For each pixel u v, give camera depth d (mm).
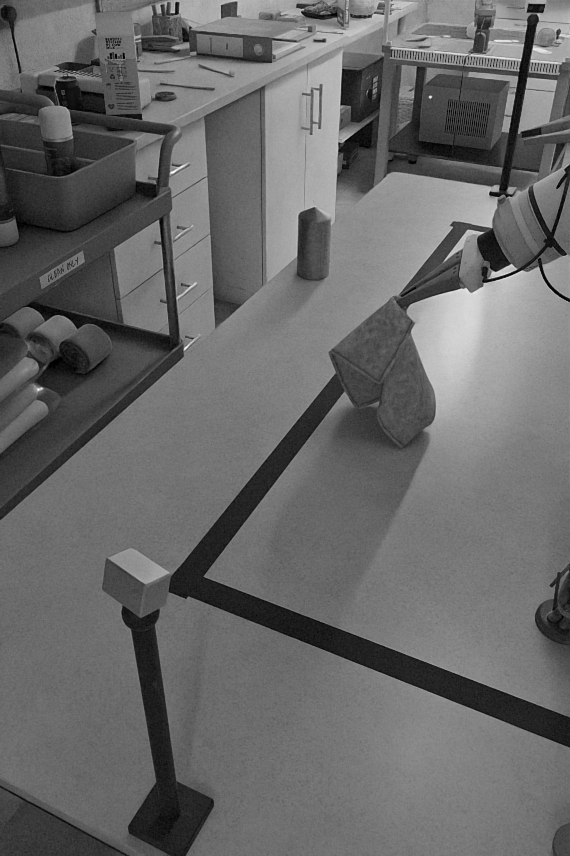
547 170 3615
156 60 2678
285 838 741
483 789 780
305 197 3123
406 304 1138
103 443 1228
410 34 3814
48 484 1149
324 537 1063
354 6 3576
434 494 1134
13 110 1788
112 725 835
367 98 4079
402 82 5175
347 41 3323
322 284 1673
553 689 873
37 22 2379
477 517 1096
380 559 1031
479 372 1397
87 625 942
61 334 1769
